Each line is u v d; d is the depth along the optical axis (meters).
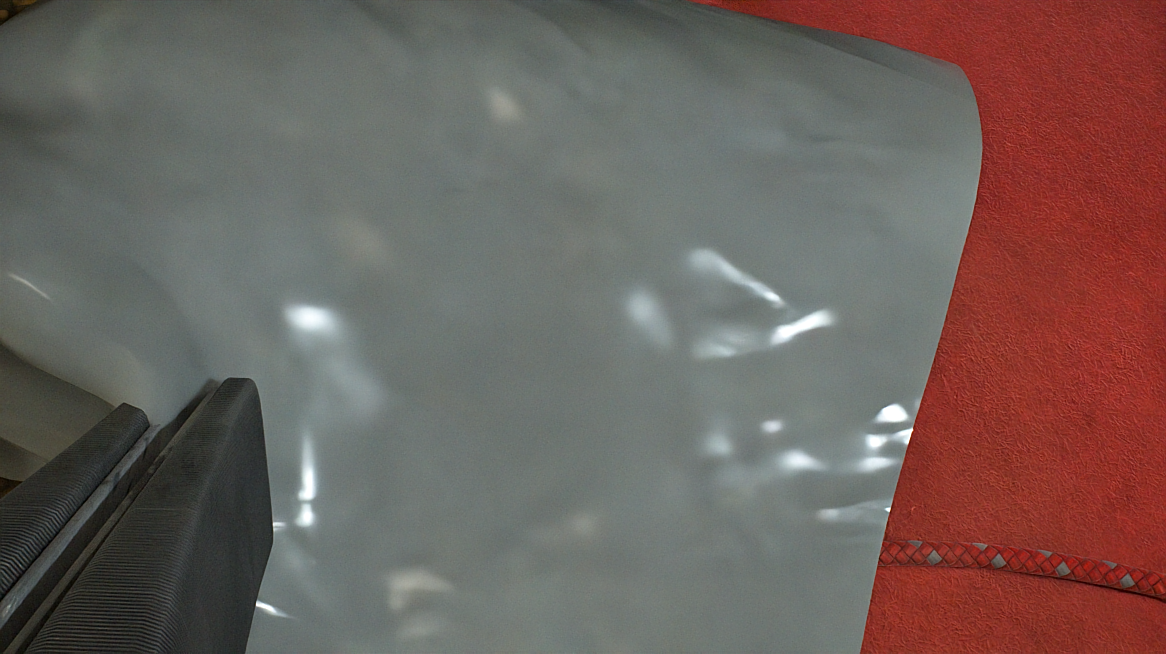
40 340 0.093
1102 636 0.184
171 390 0.094
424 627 0.115
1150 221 0.227
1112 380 0.208
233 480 0.090
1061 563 0.185
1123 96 0.243
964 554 0.185
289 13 0.128
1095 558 0.190
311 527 0.115
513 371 0.125
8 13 0.245
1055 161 0.233
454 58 0.130
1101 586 0.188
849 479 0.137
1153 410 0.205
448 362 0.122
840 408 0.139
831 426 0.138
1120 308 0.216
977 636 0.183
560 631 0.119
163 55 0.120
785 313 0.139
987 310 0.214
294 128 0.120
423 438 0.120
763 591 0.128
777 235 0.140
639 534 0.126
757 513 0.132
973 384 0.206
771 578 0.129
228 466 0.088
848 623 0.130
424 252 0.122
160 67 0.119
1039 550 0.187
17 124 0.105
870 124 0.153
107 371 0.094
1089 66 0.247
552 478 0.125
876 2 0.253
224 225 0.112
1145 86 0.245
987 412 0.203
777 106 0.147
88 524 0.078
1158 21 0.255
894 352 0.143
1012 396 0.205
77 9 0.127
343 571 0.114
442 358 0.122
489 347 0.124
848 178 0.147
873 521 0.136
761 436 0.135
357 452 0.118
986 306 0.214
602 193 0.131
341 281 0.118
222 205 0.113
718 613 0.125
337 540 0.115
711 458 0.132
